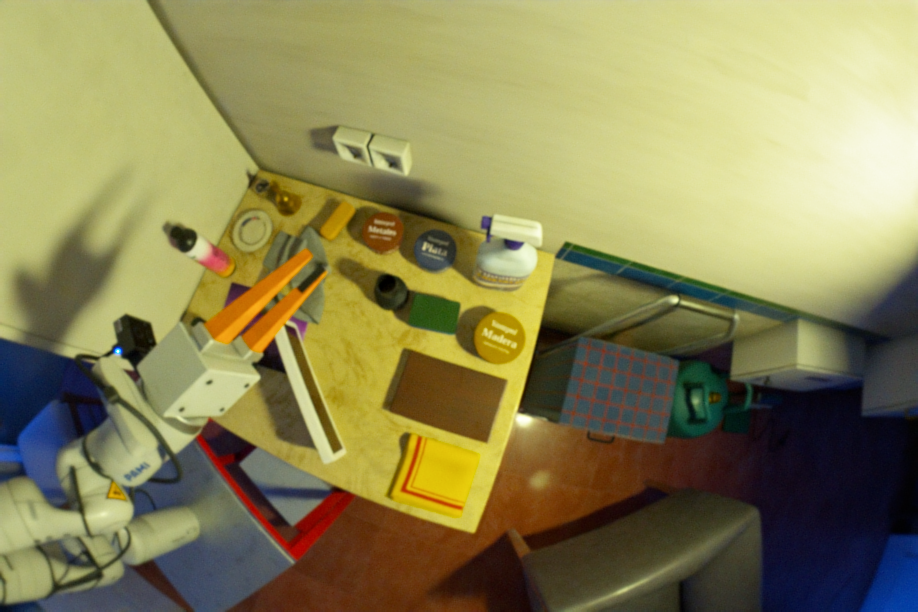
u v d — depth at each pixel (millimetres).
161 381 235
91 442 218
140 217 582
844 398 1127
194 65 612
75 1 327
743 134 345
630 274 771
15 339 331
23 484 148
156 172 598
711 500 745
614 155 477
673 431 987
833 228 372
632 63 343
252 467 1064
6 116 281
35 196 356
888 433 880
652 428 779
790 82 257
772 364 691
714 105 335
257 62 554
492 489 1263
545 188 608
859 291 446
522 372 675
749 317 744
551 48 370
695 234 553
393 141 622
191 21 498
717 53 282
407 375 669
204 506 544
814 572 632
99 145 457
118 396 200
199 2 454
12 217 320
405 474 591
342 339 723
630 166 482
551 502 1213
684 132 388
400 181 761
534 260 616
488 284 715
